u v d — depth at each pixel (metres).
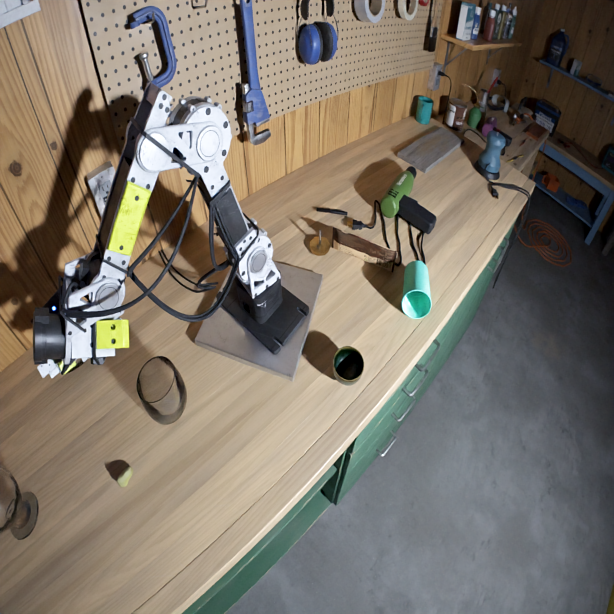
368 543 1.195
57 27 0.429
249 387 0.628
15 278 0.577
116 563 0.424
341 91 1.029
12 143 0.462
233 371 0.648
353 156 1.167
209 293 0.773
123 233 0.374
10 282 0.570
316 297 0.739
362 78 1.064
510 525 1.167
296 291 0.749
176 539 0.458
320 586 1.104
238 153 0.906
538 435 1.398
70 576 0.399
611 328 1.775
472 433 1.446
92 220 0.676
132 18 0.506
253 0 0.662
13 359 0.645
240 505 0.497
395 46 1.090
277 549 1.102
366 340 0.689
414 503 1.279
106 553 0.431
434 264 0.825
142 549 0.443
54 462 0.512
